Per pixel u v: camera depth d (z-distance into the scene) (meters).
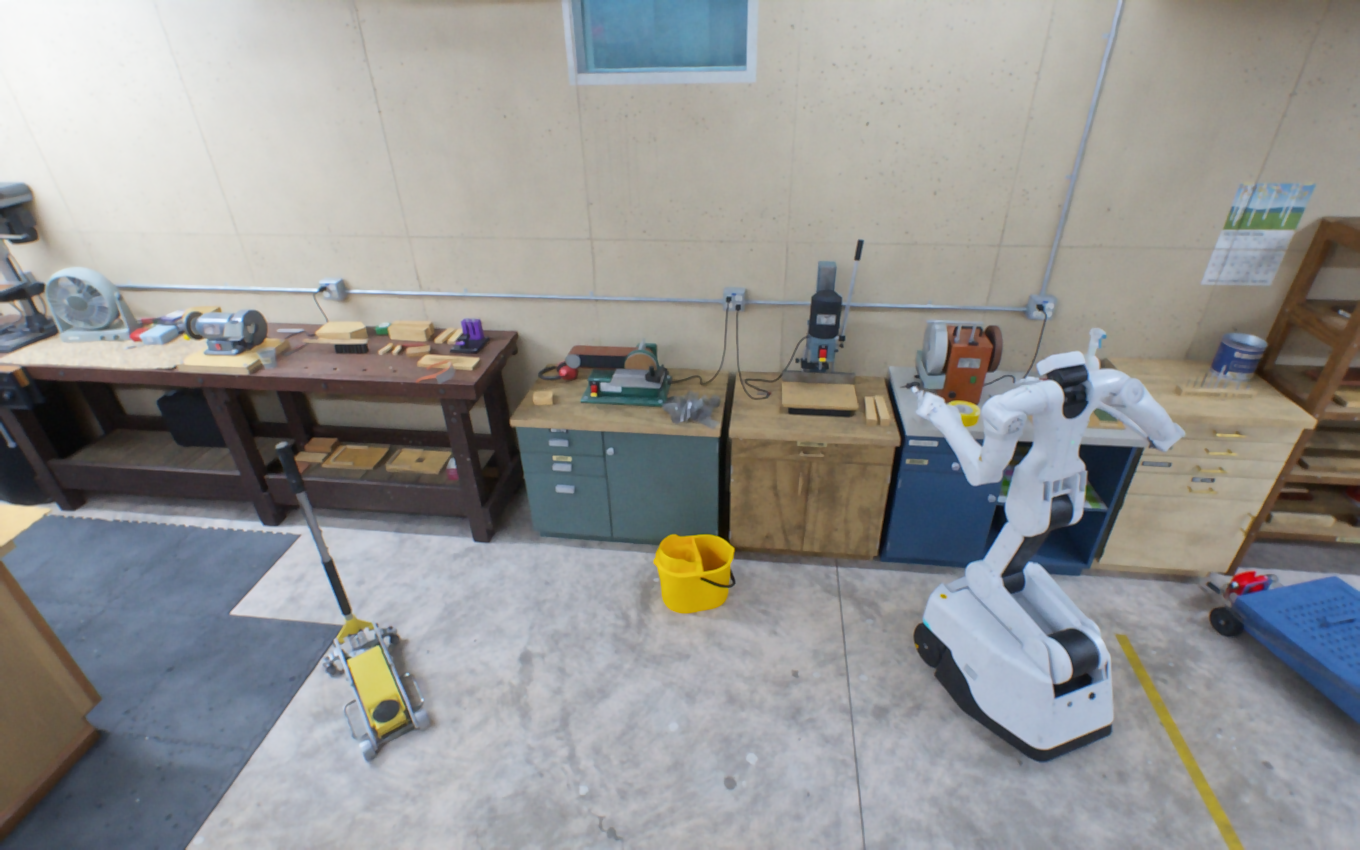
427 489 3.439
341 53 2.952
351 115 3.084
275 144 3.202
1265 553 3.361
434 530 3.668
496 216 3.238
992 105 2.720
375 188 3.247
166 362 3.270
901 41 2.649
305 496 2.501
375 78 2.987
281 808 2.386
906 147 2.842
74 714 2.540
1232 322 3.031
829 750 2.523
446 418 3.175
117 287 3.742
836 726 2.606
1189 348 3.115
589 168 3.063
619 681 2.807
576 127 2.979
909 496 3.061
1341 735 2.524
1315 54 2.495
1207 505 2.947
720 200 3.058
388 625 3.098
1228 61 2.541
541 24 2.788
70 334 3.480
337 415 4.000
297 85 3.048
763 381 3.370
